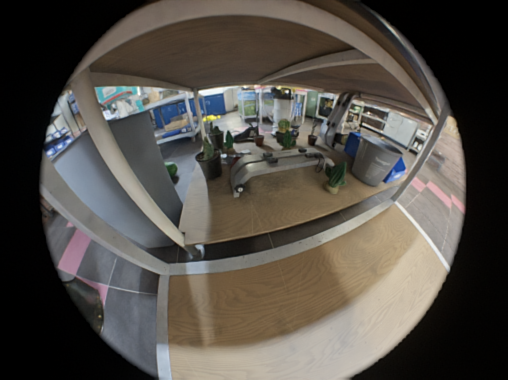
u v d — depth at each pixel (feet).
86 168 0.505
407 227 1.018
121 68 0.413
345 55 0.522
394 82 0.647
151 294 1.089
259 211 1.601
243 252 1.721
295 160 1.786
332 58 0.648
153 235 1.407
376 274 0.750
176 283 0.869
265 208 1.635
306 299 0.760
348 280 0.802
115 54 0.239
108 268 1.166
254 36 0.542
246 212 1.597
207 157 1.810
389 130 6.986
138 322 0.710
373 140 1.875
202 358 0.382
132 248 0.605
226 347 0.482
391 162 1.345
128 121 0.882
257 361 0.394
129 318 0.700
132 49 0.292
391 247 0.904
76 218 0.245
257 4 0.181
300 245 1.170
